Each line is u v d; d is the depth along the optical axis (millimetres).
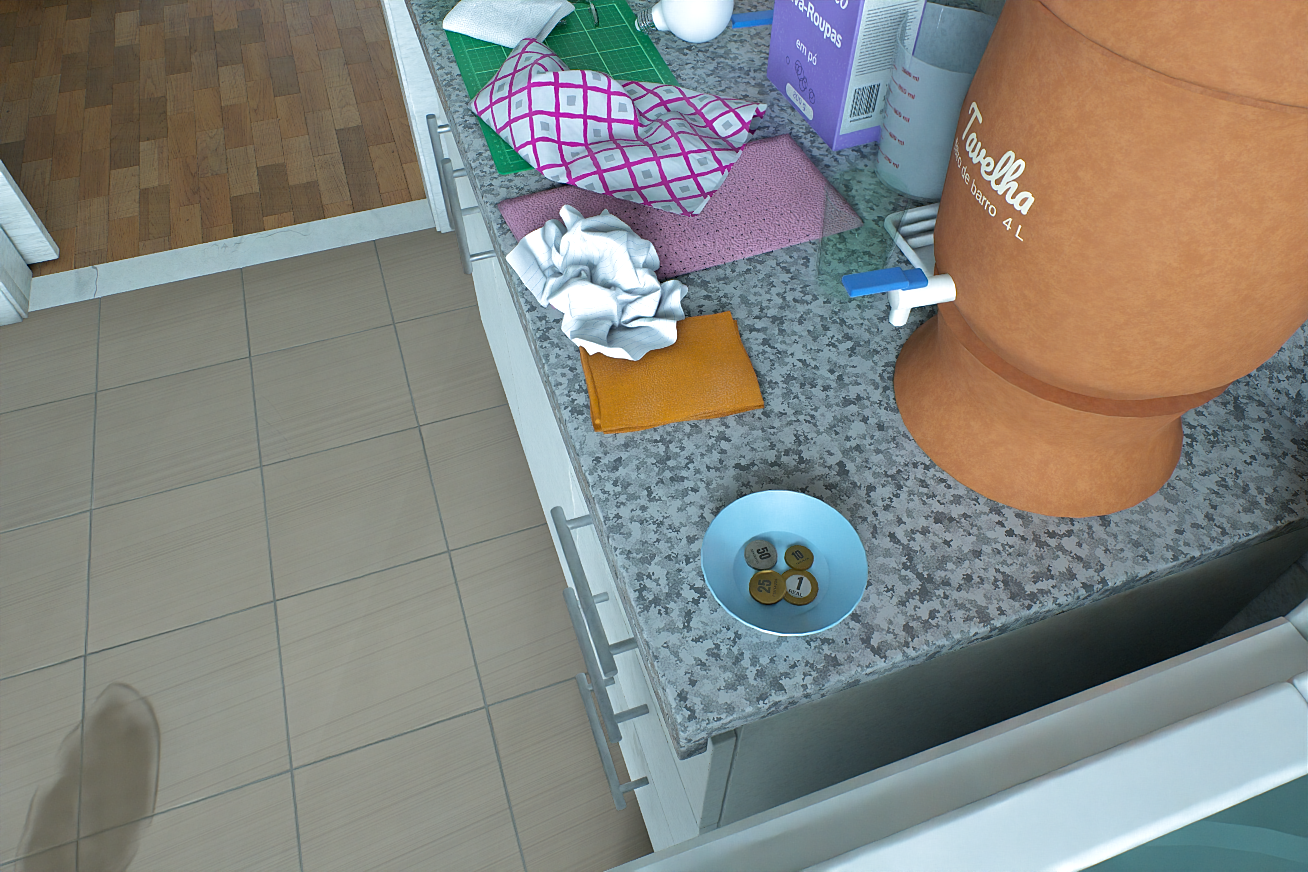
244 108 2493
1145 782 483
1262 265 447
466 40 1035
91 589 1578
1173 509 650
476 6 1031
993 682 715
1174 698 537
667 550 625
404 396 1858
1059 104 448
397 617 1551
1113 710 532
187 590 1579
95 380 1877
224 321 1986
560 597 1578
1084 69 429
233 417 1819
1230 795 480
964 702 732
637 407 689
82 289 2042
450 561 1621
